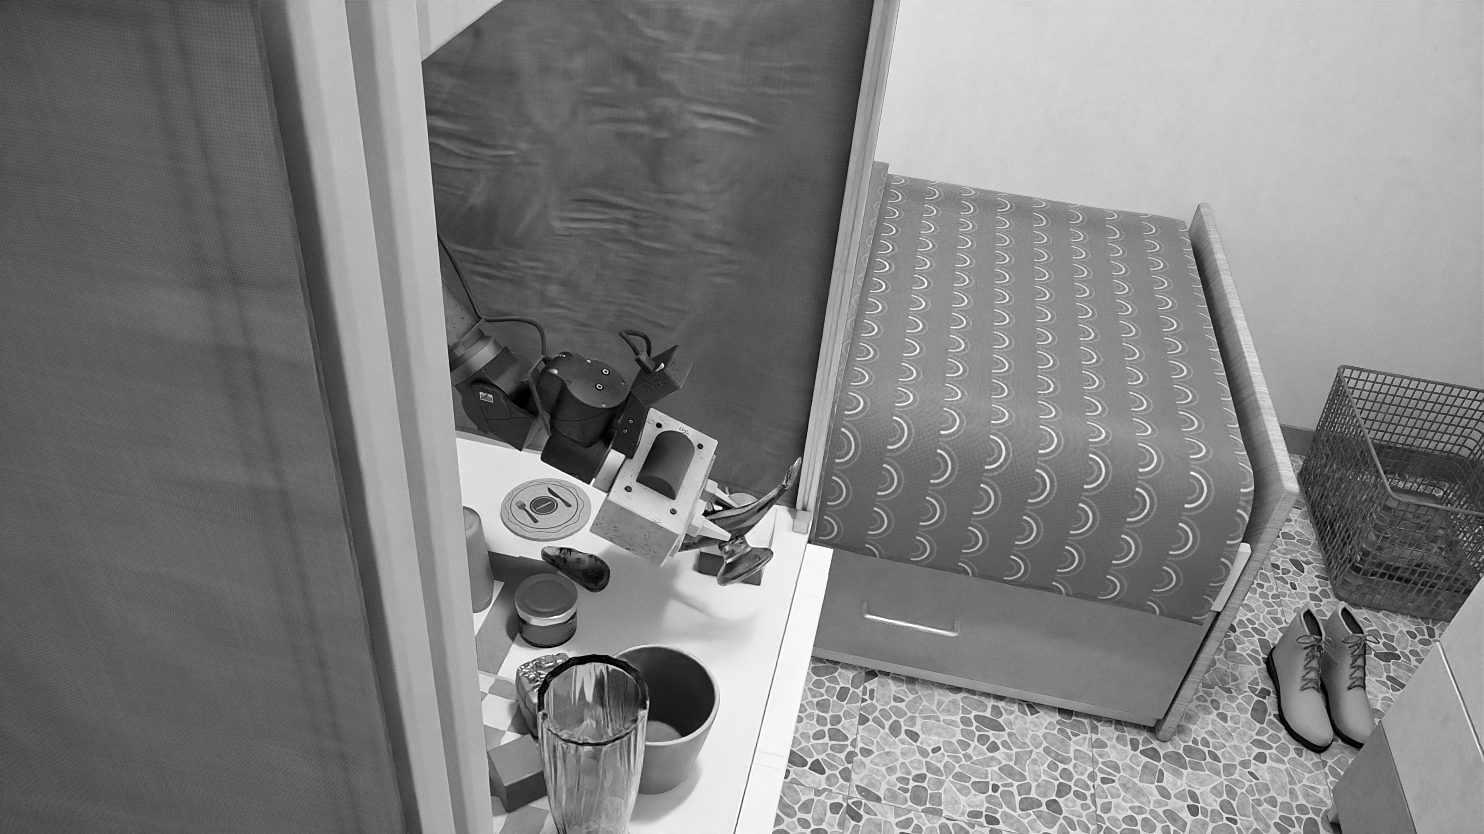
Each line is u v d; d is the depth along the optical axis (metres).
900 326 1.917
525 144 1.083
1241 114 2.236
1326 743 1.952
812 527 1.739
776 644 1.114
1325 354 2.509
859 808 1.810
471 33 1.027
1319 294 2.428
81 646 0.132
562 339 1.218
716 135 1.037
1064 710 2.002
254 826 0.150
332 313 0.102
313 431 0.102
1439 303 2.385
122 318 0.099
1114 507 1.669
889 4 0.905
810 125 1.005
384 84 0.101
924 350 1.864
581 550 1.196
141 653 0.130
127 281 0.096
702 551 1.162
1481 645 1.492
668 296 1.150
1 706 0.143
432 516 0.134
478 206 1.138
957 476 1.694
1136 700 1.917
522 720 1.017
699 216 1.089
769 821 0.959
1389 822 1.634
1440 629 2.239
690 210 1.086
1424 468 2.620
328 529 0.110
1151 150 2.316
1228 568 1.665
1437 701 1.570
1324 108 2.196
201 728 0.138
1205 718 2.012
